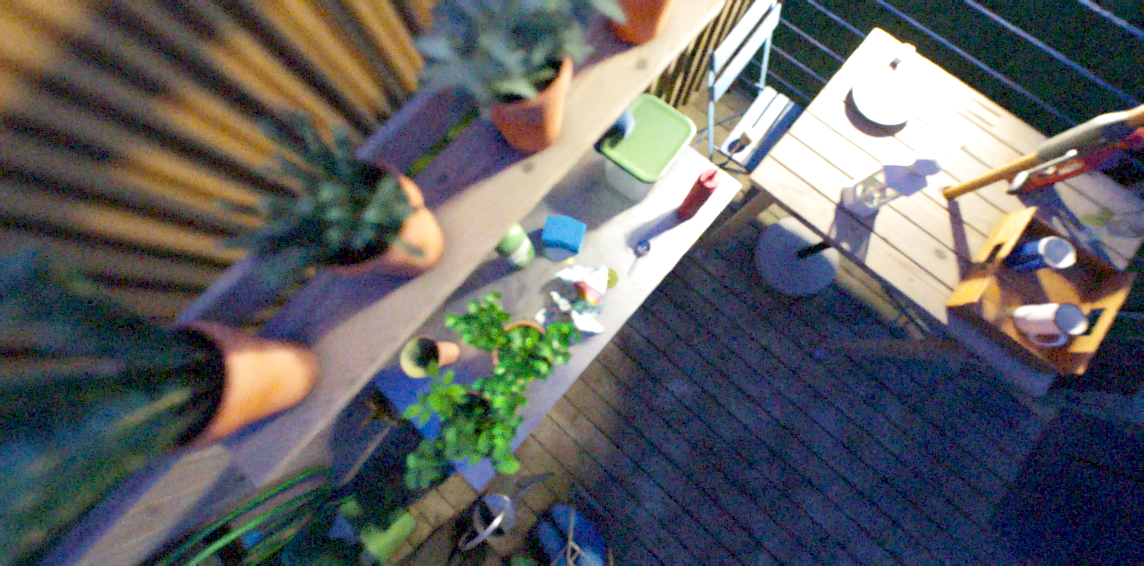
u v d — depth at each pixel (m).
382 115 1.753
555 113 0.388
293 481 0.835
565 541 1.341
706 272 1.640
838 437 1.497
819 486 1.465
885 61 0.999
